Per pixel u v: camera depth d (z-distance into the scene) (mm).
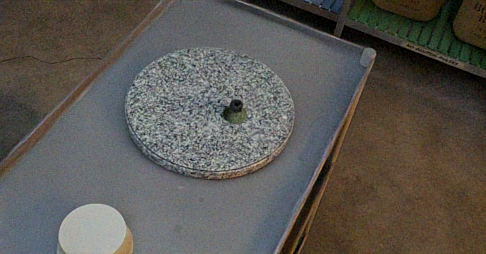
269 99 1027
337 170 2039
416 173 2066
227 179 934
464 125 2245
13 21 2365
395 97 2306
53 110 962
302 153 985
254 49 1143
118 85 1043
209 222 879
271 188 932
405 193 2004
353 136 2149
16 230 838
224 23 1185
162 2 1175
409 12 2329
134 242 845
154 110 983
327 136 1015
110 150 948
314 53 1153
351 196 1973
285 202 917
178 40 1137
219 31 1167
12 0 2449
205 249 849
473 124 2253
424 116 2254
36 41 2304
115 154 944
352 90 1096
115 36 2370
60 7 2451
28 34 2325
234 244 860
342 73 1124
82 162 927
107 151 946
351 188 1994
